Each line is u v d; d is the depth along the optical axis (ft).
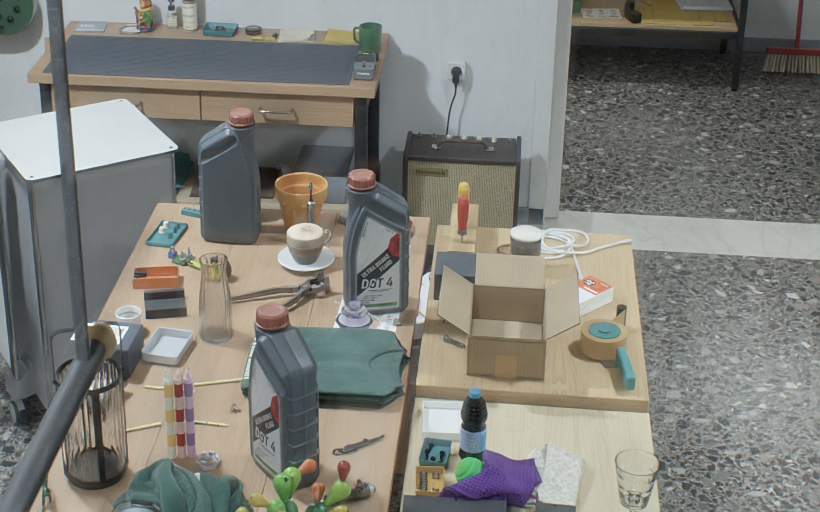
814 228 19.005
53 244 14.040
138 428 10.653
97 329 4.345
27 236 14.198
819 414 15.322
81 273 4.118
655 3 23.806
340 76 16.988
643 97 22.932
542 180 18.865
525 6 18.004
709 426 15.139
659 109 22.508
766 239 18.741
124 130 14.624
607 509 10.051
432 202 18.099
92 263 14.314
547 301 11.697
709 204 19.639
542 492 10.056
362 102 16.874
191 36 18.219
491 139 18.330
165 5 18.578
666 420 15.235
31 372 15.044
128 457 10.369
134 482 9.694
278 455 9.942
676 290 17.613
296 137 19.091
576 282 11.675
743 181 20.260
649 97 22.932
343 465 9.200
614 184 20.189
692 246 18.581
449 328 12.021
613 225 19.096
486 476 9.977
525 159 18.820
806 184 20.171
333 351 11.367
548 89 18.358
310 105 16.940
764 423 15.183
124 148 14.241
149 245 13.156
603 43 24.956
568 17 18.133
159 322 11.990
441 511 9.822
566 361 11.576
